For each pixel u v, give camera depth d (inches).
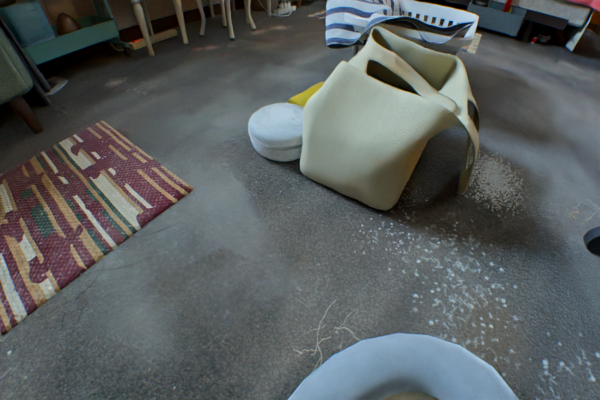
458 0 66.90
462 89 21.92
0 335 14.18
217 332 15.45
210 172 25.02
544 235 20.32
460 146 28.58
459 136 29.95
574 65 54.10
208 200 22.64
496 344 14.75
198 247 19.48
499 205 22.61
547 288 17.10
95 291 16.81
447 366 11.39
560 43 68.55
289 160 26.05
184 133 29.45
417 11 39.21
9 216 20.81
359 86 18.53
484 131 30.97
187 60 45.38
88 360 13.88
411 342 12.53
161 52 49.06
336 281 17.84
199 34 56.95
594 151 29.24
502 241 19.96
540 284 17.34
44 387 12.69
